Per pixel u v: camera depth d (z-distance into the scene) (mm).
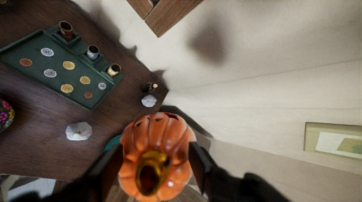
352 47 191
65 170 306
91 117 351
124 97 424
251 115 509
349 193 594
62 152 303
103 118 373
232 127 729
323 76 249
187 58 360
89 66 345
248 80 341
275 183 780
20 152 257
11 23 258
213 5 215
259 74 308
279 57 250
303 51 223
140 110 466
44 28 292
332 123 359
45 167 281
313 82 269
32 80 262
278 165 820
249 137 767
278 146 704
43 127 283
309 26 189
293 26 197
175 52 358
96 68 362
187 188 1416
